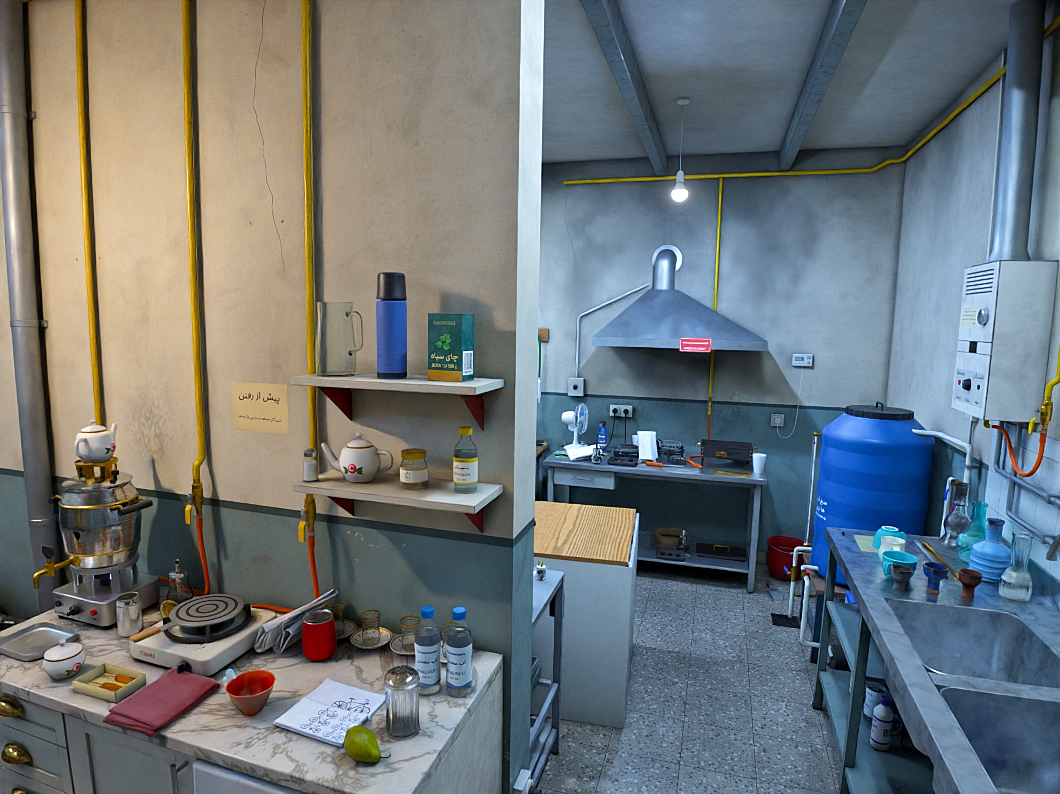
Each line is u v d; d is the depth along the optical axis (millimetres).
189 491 1972
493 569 1671
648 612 3820
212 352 1876
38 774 1549
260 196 1757
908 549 2505
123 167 1901
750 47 2648
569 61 2854
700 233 4483
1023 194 2191
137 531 1852
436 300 1628
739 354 4502
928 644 2022
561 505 3388
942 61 2693
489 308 1586
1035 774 1485
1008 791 1502
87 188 1936
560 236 4799
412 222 1622
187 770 1365
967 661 1989
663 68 2908
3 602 2354
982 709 1514
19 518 2258
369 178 1645
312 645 1612
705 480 4102
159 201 1872
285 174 1723
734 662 3254
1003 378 2186
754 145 4148
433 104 1566
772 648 3397
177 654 1536
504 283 1565
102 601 1744
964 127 3002
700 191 4448
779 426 4476
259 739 1316
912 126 3616
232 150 1768
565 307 4855
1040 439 2060
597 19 2154
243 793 1264
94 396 2017
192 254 1824
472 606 1705
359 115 1632
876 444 3031
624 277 4688
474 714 1493
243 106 1739
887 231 4112
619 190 4621
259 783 1253
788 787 2350
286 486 1849
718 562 4220
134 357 1977
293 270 1751
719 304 4503
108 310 1989
